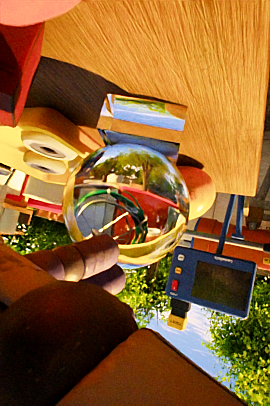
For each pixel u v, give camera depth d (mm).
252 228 1139
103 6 115
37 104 233
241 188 336
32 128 214
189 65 140
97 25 127
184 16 110
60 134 222
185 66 142
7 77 117
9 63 118
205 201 269
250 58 124
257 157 234
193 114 189
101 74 167
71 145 236
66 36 139
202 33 117
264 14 100
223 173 297
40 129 212
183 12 109
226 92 155
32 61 138
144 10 112
